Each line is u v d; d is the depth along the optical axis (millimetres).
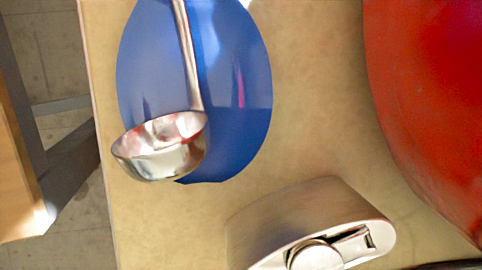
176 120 268
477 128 149
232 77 266
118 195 288
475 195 168
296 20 272
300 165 294
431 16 164
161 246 298
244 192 295
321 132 290
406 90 197
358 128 292
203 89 270
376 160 298
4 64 282
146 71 266
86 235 1249
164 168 222
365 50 243
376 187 302
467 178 168
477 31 138
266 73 255
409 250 316
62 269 1266
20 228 280
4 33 291
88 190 1220
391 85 213
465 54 146
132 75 264
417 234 313
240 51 260
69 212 1229
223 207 296
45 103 1025
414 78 187
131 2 262
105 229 1250
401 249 315
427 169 206
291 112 285
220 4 252
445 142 175
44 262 1256
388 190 304
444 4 155
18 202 276
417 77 184
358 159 297
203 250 302
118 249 297
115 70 270
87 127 483
